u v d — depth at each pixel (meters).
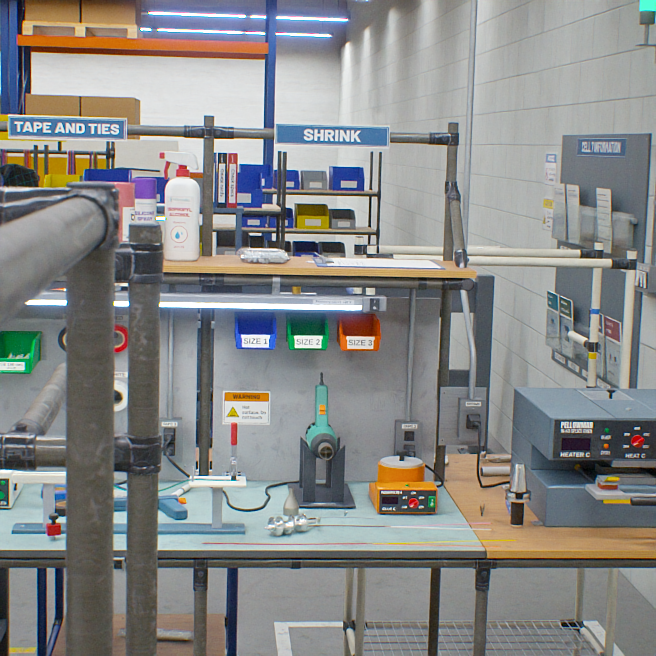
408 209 12.425
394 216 13.391
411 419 3.613
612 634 4.271
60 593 4.400
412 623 4.592
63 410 3.533
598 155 6.225
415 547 3.046
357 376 3.586
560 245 6.886
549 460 3.392
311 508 3.349
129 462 1.185
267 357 3.559
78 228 0.581
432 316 3.581
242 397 3.568
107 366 0.775
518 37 7.979
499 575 5.741
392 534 3.143
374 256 4.040
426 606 5.327
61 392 1.427
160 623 4.342
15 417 3.525
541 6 7.421
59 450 1.178
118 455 1.181
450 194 3.509
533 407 3.370
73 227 0.568
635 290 5.647
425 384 3.605
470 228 9.388
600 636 5.048
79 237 0.574
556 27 7.085
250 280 3.263
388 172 13.912
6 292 0.374
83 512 0.781
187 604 5.275
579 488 3.231
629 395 3.516
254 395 3.570
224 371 3.554
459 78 9.906
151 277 1.163
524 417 3.465
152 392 1.180
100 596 0.790
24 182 7.186
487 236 8.797
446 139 3.531
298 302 3.270
